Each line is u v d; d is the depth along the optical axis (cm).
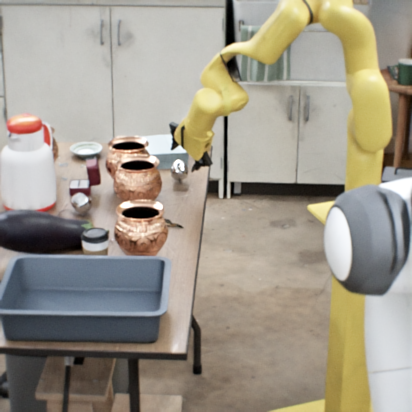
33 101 474.2
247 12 456.3
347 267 100.4
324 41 460.5
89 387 269.8
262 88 467.3
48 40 462.9
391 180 449.6
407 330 106.7
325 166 480.4
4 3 456.9
